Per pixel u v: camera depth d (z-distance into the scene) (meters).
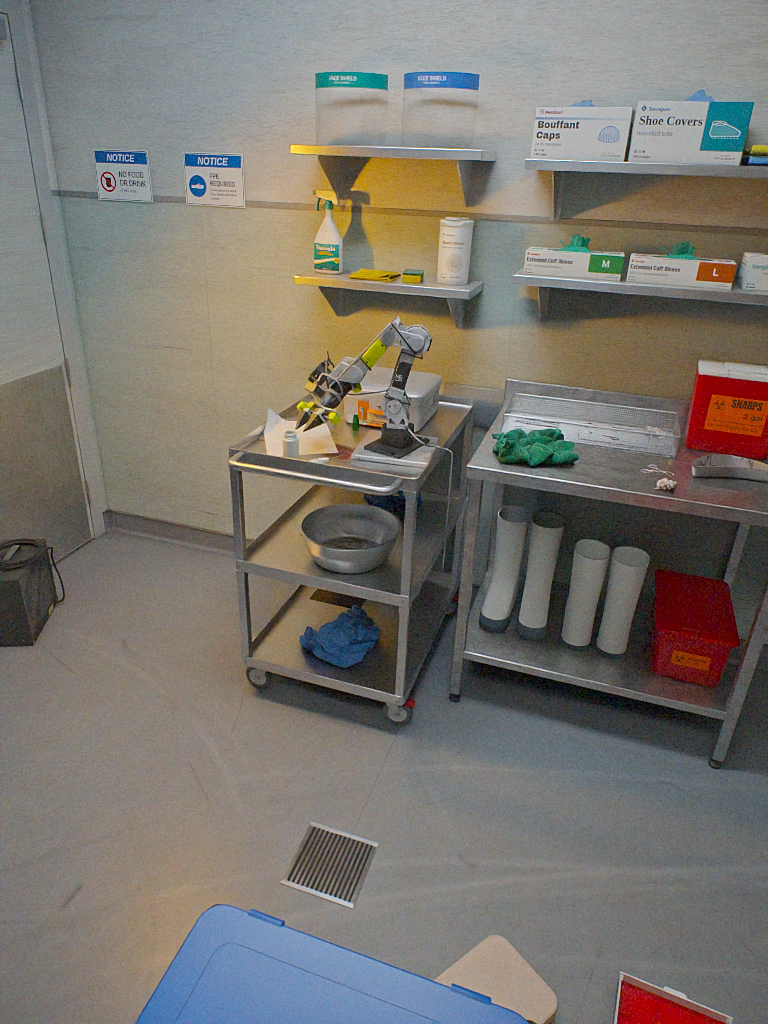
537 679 2.570
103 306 2.987
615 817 2.033
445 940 1.695
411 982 0.765
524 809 2.048
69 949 1.647
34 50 2.609
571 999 1.583
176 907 1.747
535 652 2.358
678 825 2.015
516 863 1.888
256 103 2.438
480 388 2.575
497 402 2.572
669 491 1.912
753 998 1.598
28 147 2.648
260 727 2.309
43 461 2.993
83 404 3.159
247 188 2.572
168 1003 0.739
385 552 2.195
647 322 2.315
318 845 1.915
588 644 2.388
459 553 2.795
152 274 2.846
